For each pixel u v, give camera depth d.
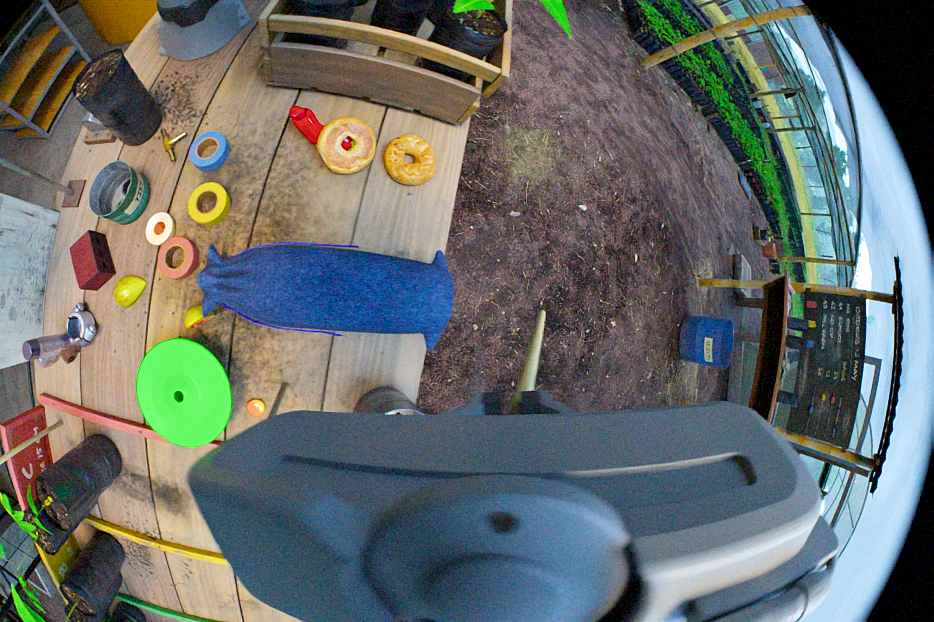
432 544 0.057
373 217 0.459
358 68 0.330
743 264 2.270
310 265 0.363
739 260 2.287
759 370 1.463
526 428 0.098
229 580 0.454
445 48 0.282
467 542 0.054
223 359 0.418
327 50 0.290
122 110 0.215
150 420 0.332
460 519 0.053
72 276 0.306
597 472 0.071
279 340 0.442
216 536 0.069
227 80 0.342
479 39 0.269
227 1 0.232
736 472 0.053
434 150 0.470
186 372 0.348
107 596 0.286
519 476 0.055
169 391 0.336
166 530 0.407
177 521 0.414
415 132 0.456
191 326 0.368
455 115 0.431
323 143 0.372
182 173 0.354
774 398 1.172
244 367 0.431
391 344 0.495
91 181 0.289
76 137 0.660
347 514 0.062
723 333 1.809
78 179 0.275
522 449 0.087
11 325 0.199
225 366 0.420
